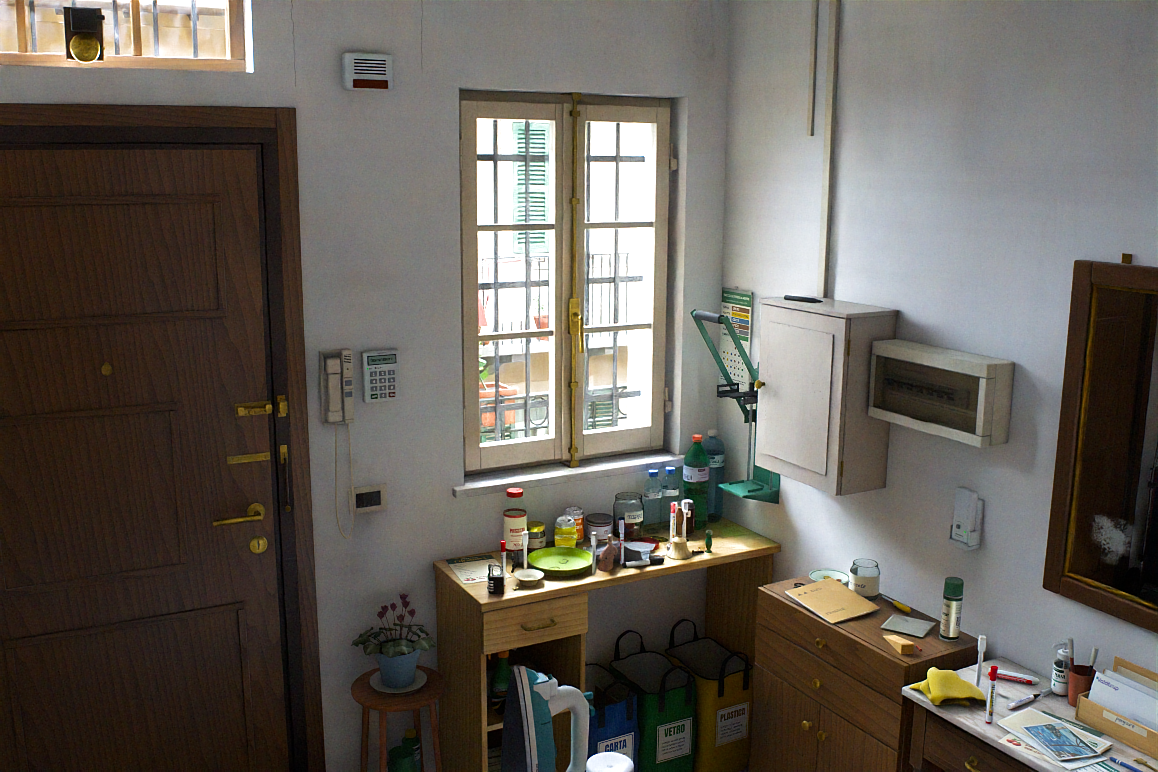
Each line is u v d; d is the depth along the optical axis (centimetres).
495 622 310.4
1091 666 247.4
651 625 385.3
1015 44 258.5
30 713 288.3
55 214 270.1
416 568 337.4
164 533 297.3
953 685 255.5
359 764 340.0
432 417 330.9
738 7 350.9
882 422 306.6
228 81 285.4
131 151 276.0
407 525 333.3
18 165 264.0
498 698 328.1
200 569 303.9
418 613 340.5
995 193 268.3
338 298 310.4
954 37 274.7
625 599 377.8
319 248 305.2
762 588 319.5
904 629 288.8
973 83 270.9
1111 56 236.3
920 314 294.3
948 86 278.1
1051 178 253.5
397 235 315.4
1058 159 251.2
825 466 305.4
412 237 317.7
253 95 289.2
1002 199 266.6
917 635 285.2
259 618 314.7
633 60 341.8
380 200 311.1
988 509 279.3
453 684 334.2
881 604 307.2
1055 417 258.7
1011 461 271.5
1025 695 257.1
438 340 327.4
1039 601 267.3
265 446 306.6
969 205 275.9
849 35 307.8
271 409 303.0
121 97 273.7
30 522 280.1
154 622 299.6
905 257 297.2
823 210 322.0
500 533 349.4
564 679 340.0
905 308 299.0
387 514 329.5
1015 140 261.4
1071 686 250.8
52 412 278.1
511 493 337.8
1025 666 272.7
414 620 340.3
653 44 344.1
